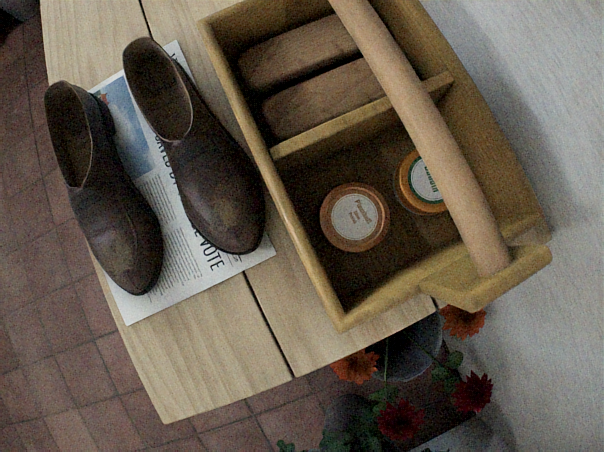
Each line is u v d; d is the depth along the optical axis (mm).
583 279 321
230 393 332
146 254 331
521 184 262
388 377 760
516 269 164
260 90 343
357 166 359
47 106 326
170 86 364
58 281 1146
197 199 328
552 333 418
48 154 1235
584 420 375
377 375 761
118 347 1101
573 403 400
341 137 304
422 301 343
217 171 327
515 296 498
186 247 357
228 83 282
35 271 1155
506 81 329
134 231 330
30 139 1251
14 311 1130
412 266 315
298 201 355
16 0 1219
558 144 293
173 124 360
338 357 336
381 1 341
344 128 284
